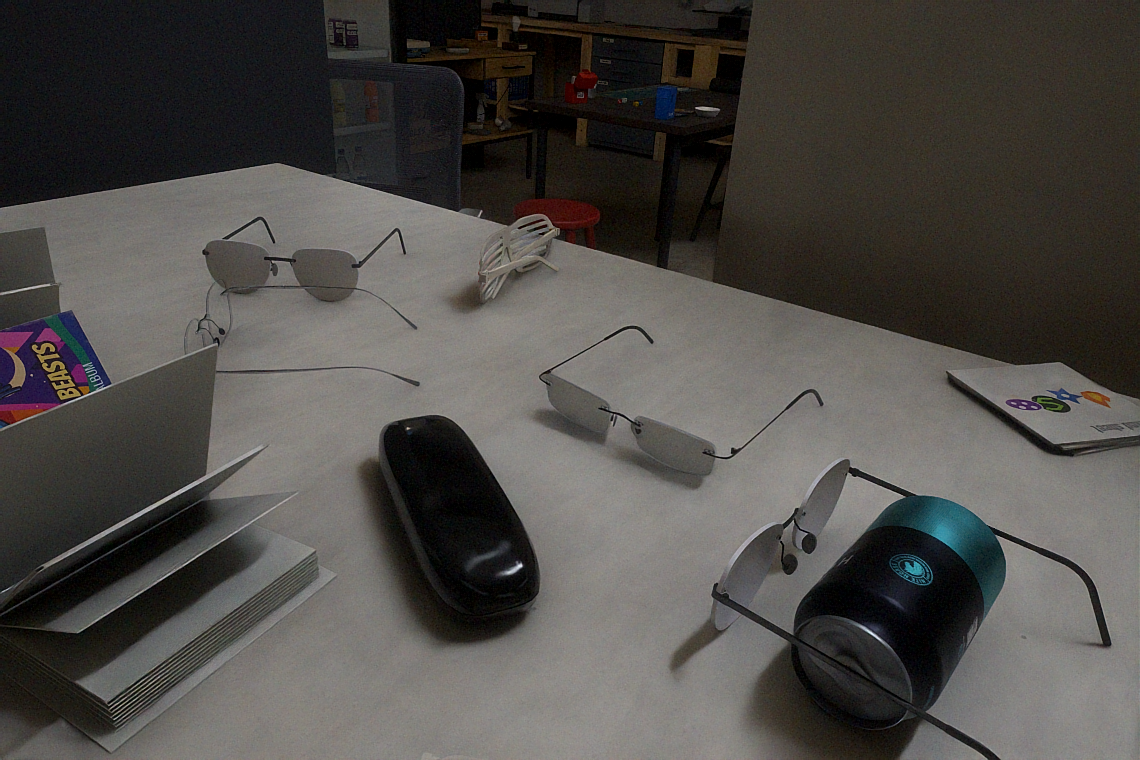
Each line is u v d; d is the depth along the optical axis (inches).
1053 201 26.56
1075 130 25.53
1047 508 17.61
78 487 12.55
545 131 113.54
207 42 40.13
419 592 14.08
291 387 20.49
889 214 29.80
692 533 16.06
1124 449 20.19
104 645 11.86
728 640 13.49
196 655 12.15
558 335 24.44
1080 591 15.17
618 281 29.11
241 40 41.50
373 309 25.40
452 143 73.25
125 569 12.51
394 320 24.72
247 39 41.74
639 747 11.51
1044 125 25.80
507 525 14.14
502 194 178.78
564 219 99.96
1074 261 26.93
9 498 11.49
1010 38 25.64
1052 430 20.23
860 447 19.49
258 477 16.89
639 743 11.57
